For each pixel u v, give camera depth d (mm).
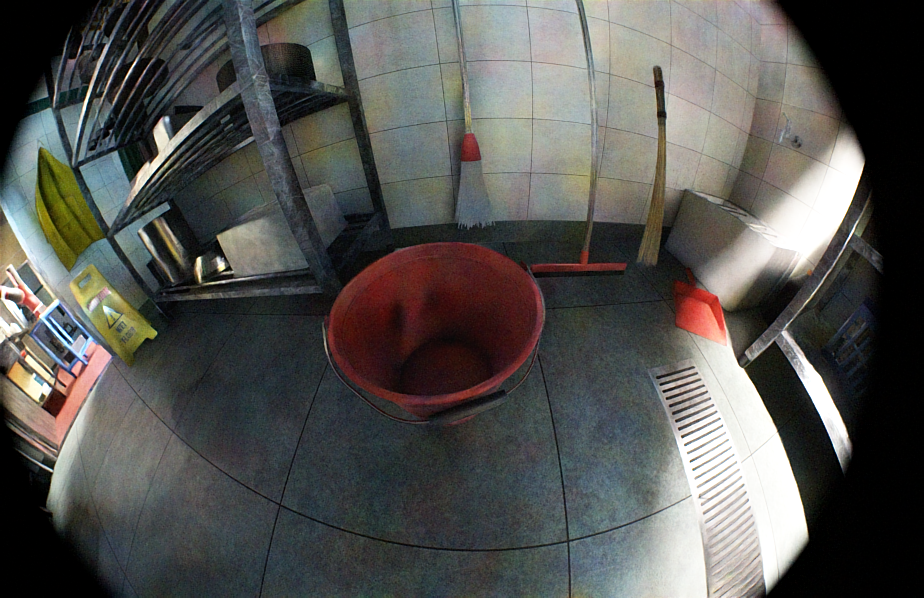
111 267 612
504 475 309
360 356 335
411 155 704
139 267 862
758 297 330
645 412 319
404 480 322
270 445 368
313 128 628
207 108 201
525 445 344
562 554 176
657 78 331
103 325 411
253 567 148
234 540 180
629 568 111
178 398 439
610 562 135
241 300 847
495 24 374
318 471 333
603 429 326
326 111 589
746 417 179
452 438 378
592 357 455
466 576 179
